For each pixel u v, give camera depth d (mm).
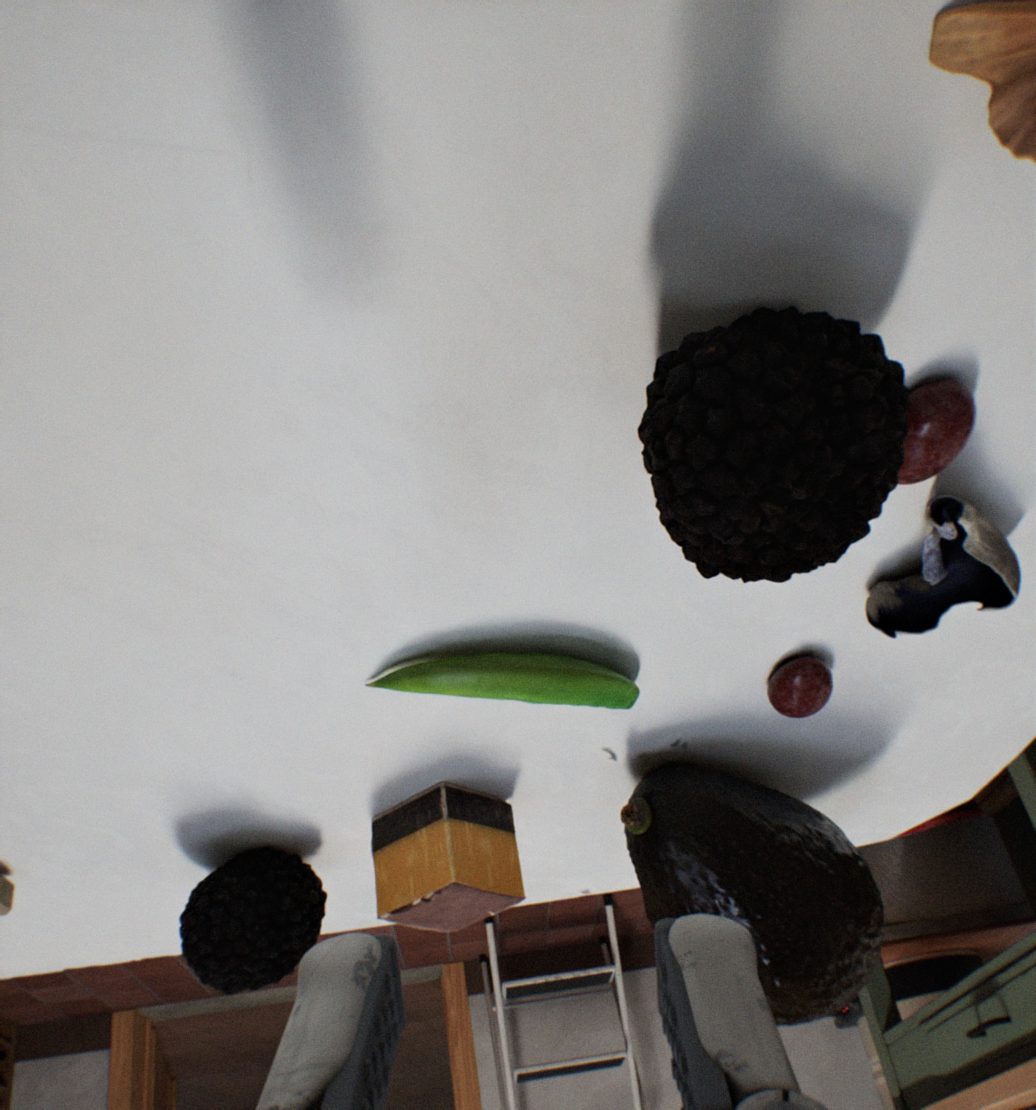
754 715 302
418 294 160
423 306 162
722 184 152
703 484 151
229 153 136
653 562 229
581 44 131
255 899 306
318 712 262
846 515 159
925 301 177
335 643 237
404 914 304
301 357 166
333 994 138
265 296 156
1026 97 139
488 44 129
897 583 245
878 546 238
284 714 260
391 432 184
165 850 319
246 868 316
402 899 300
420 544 211
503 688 242
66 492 184
